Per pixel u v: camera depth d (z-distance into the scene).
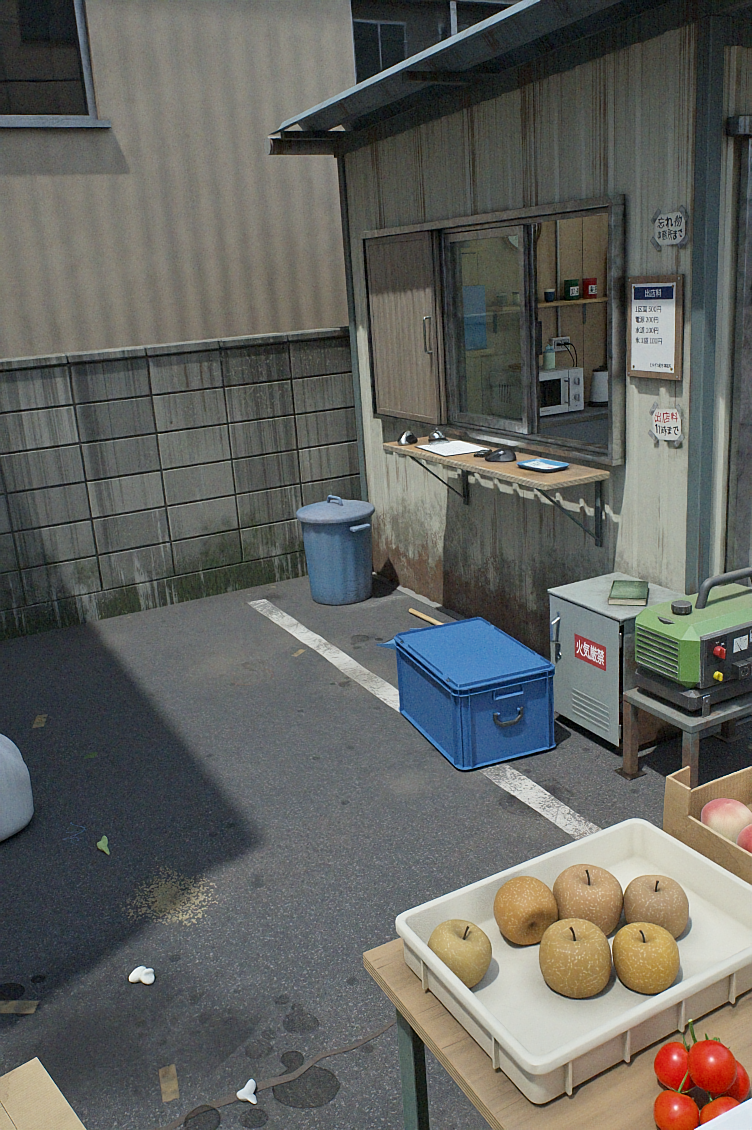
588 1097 1.086
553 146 3.664
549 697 3.478
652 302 3.349
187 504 5.363
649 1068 1.119
